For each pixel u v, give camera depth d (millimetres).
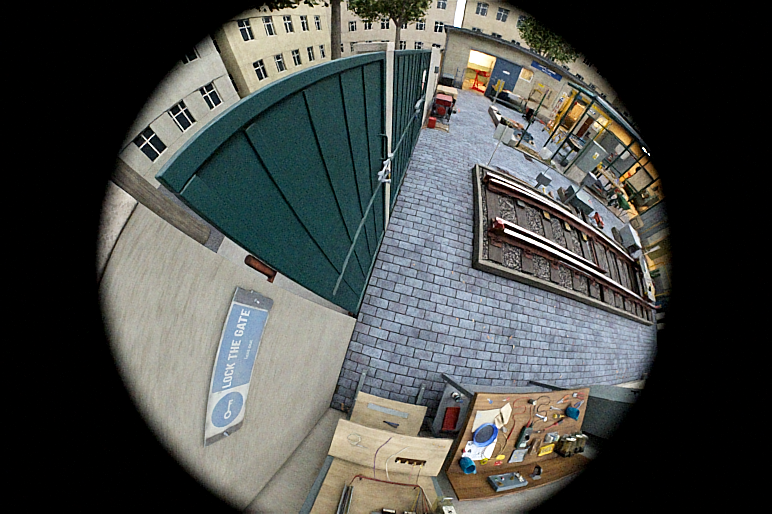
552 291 1762
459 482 467
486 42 2912
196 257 174
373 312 1773
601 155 1793
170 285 132
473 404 773
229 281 253
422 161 2679
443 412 1213
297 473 445
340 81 353
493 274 1955
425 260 1988
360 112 568
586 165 2288
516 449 573
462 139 3090
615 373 1094
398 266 1962
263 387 379
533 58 2575
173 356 127
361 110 568
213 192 187
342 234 847
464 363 1547
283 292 449
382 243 2070
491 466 545
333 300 908
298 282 527
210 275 206
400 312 1772
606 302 1521
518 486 321
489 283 1873
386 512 253
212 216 188
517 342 1588
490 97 5236
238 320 277
